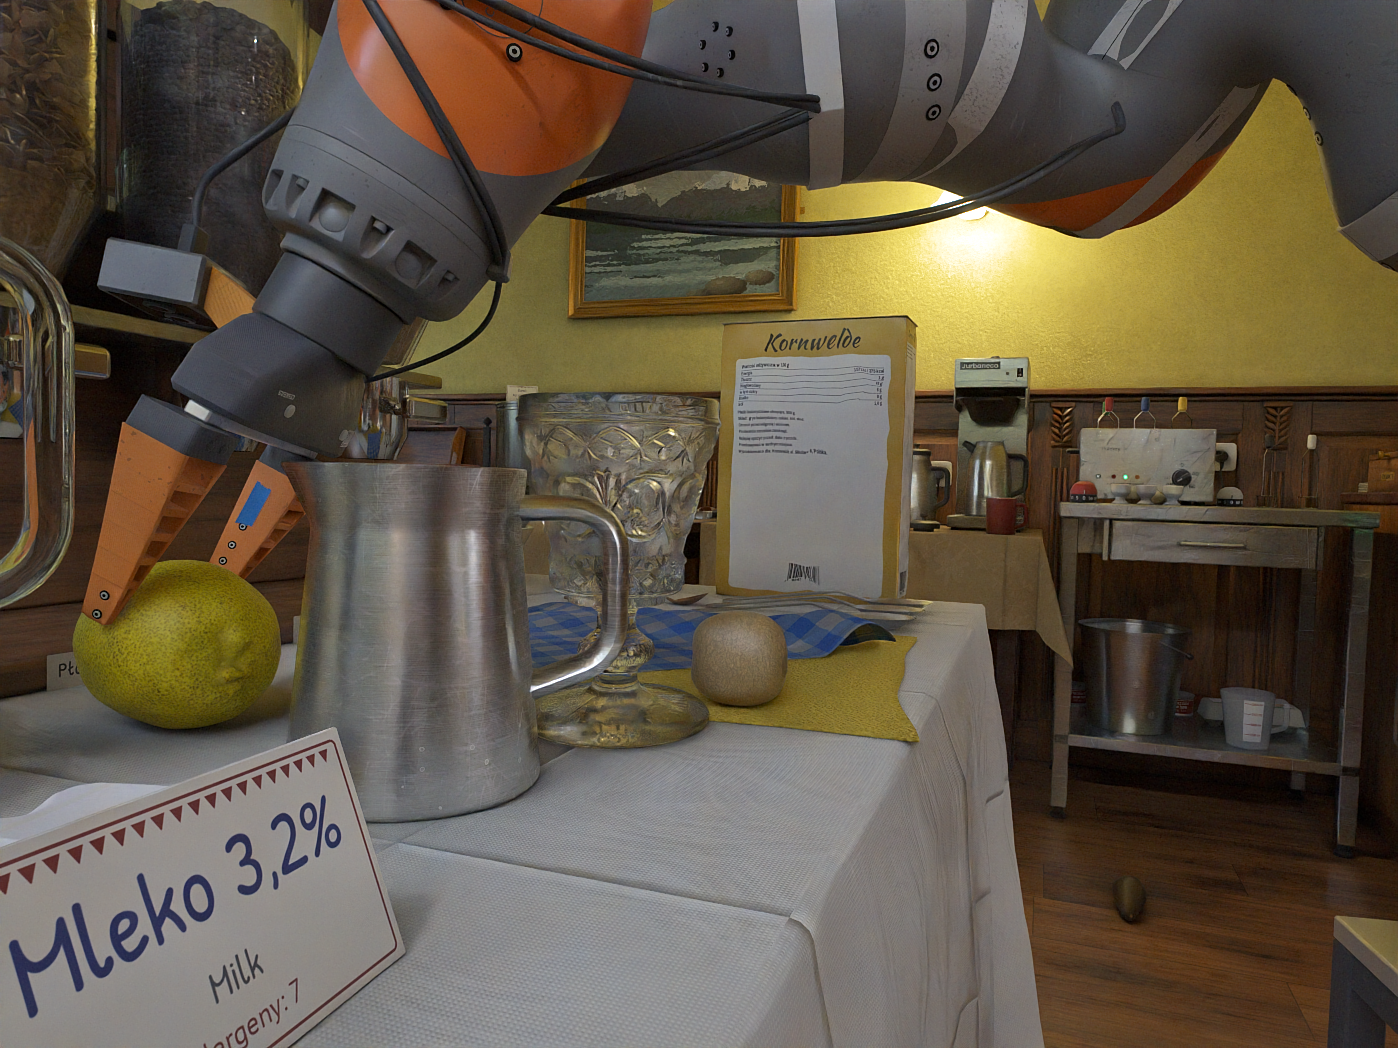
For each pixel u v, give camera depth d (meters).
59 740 0.377
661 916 0.238
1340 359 2.727
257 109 0.643
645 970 0.211
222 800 0.183
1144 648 2.451
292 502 0.452
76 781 0.328
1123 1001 1.585
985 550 2.384
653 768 0.362
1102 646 2.513
